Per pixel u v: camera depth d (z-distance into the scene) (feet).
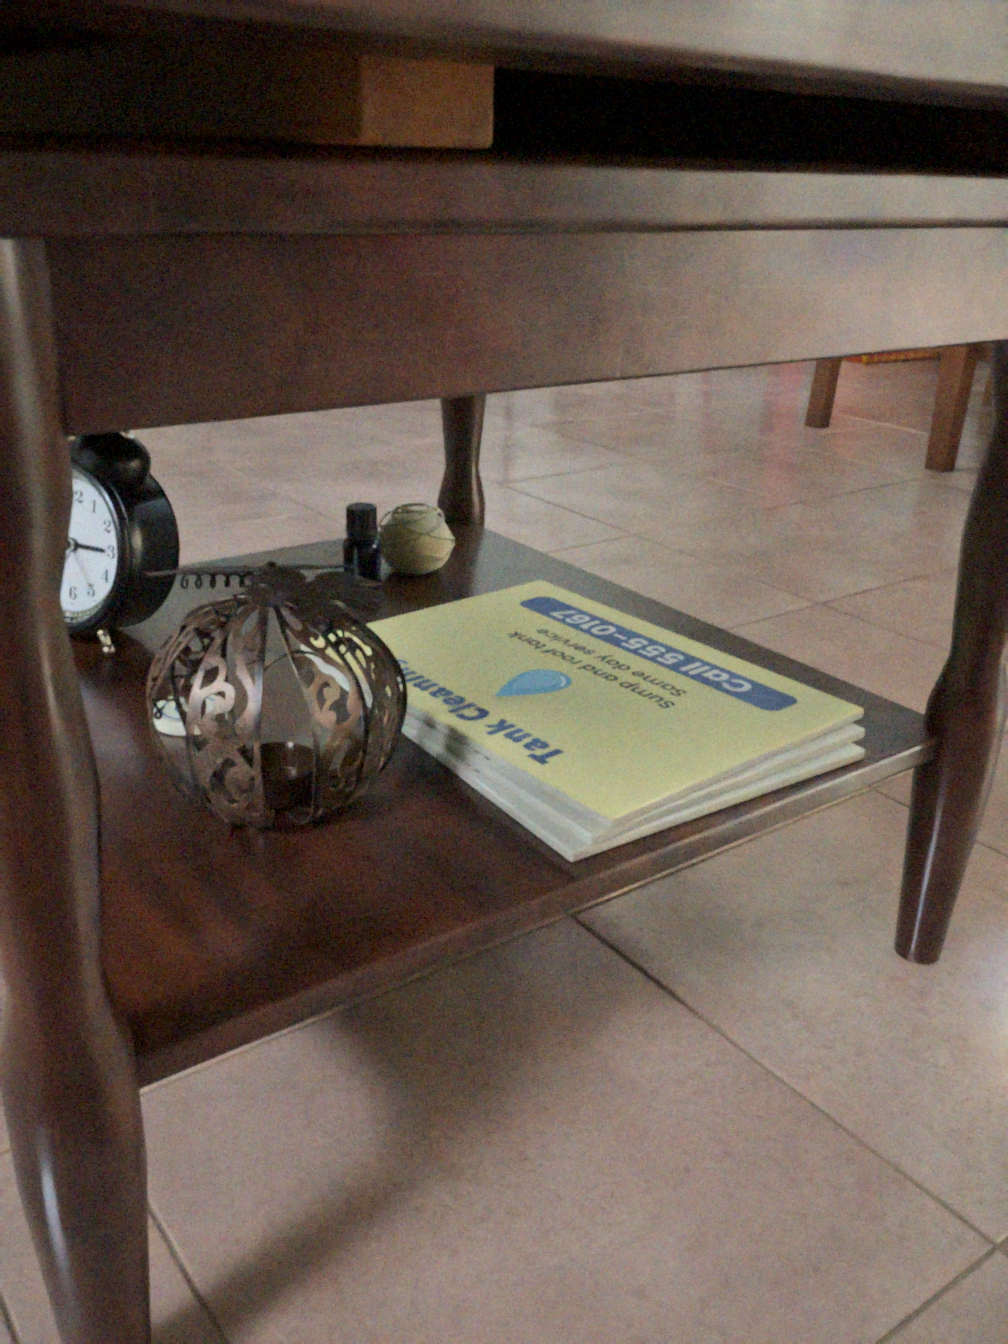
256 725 1.675
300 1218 1.775
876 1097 2.040
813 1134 1.958
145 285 1.042
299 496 5.536
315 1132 1.932
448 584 2.903
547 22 0.773
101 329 1.033
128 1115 1.302
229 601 1.795
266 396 1.145
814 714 2.128
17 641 1.055
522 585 2.733
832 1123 1.982
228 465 6.049
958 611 2.123
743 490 5.869
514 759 1.935
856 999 2.280
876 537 5.176
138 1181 1.344
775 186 1.279
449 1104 1.998
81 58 1.264
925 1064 2.119
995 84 1.086
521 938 2.431
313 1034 2.148
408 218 1.037
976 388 8.878
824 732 2.092
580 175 1.127
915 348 1.714
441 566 3.031
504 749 1.967
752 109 1.921
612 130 2.170
